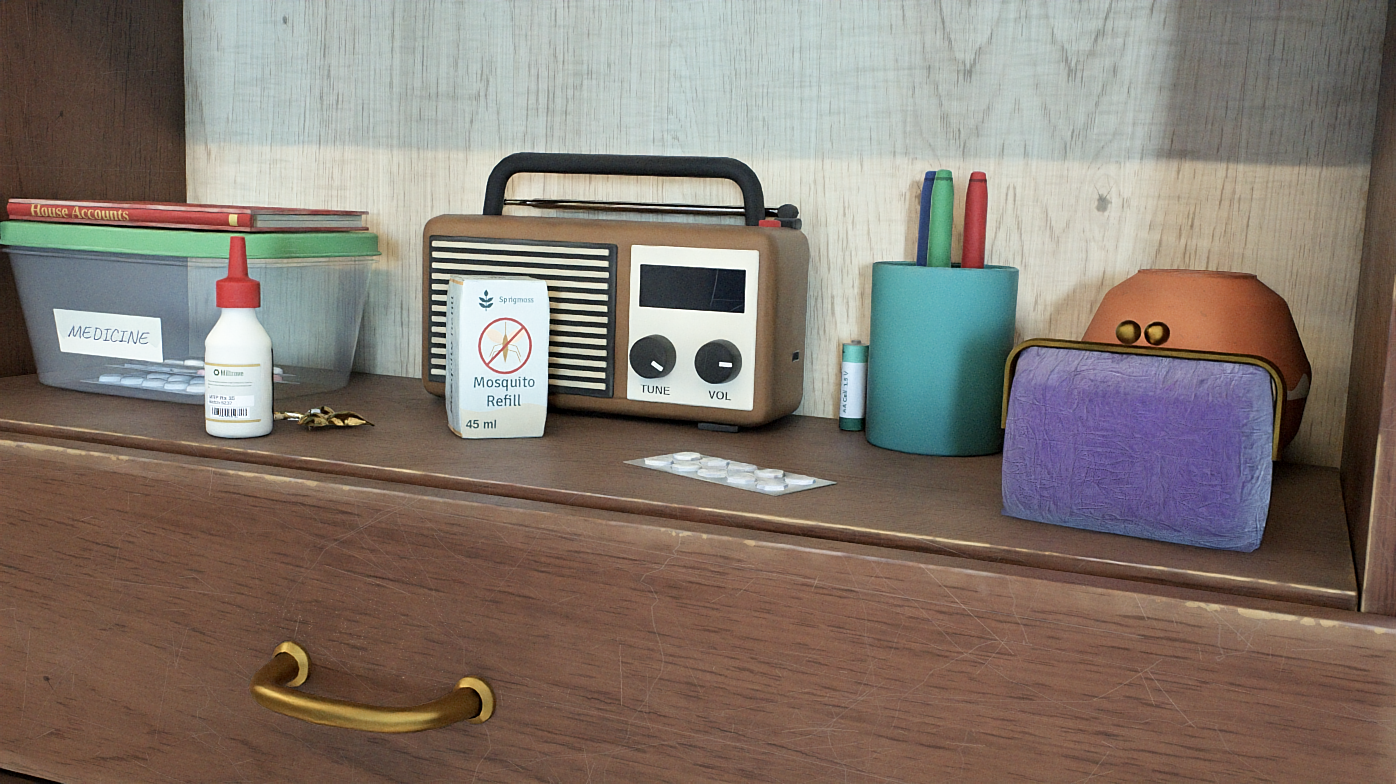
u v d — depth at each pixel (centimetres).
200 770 65.6
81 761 68.6
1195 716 47.4
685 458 66.6
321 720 56.6
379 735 61.3
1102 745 48.7
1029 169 76.2
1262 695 46.4
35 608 68.8
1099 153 74.7
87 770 68.5
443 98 90.4
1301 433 72.2
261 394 68.8
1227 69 71.8
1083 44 74.4
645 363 74.5
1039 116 75.7
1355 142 69.8
